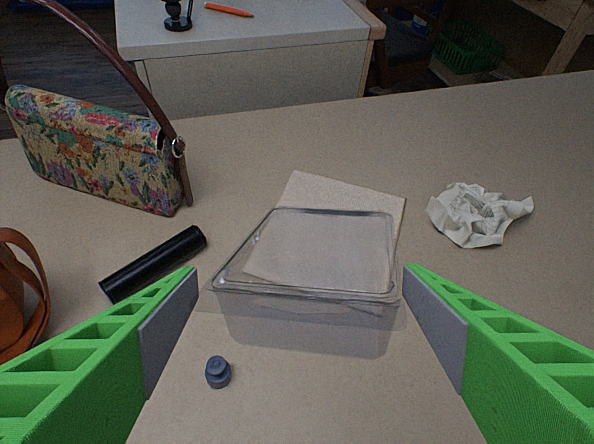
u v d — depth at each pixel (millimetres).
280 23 906
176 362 480
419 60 1841
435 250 627
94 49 2626
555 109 951
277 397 460
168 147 563
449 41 2276
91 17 2964
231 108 965
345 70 993
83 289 540
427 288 112
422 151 803
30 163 653
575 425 54
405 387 477
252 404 453
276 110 872
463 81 2233
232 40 843
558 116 930
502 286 587
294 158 761
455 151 810
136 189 607
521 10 2285
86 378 65
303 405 456
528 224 679
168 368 474
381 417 452
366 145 805
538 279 601
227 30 862
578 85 1043
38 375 66
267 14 938
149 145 541
